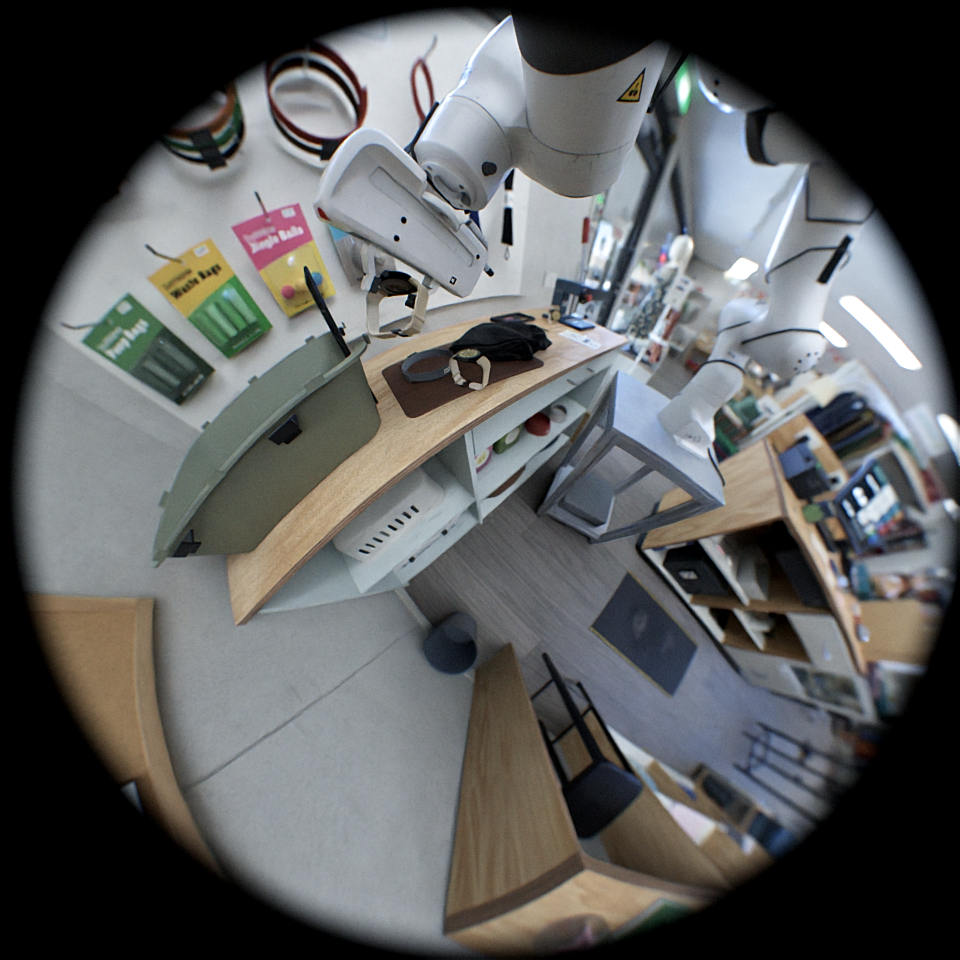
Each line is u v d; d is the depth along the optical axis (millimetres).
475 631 706
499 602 905
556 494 782
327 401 160
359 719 178
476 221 217
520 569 987
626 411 396
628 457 1337
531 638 805
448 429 278
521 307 633
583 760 288
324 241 125
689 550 685
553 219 301
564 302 518
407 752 167
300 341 245
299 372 246
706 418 270
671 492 974
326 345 254
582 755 314
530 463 1194
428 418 290
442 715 339
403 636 584
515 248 361
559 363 381
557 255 458
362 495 229
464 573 979
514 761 165
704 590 585
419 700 345
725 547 489
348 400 183
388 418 294
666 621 745
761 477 306
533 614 869
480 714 378
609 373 829
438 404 300
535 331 419
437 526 636
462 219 222
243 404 183
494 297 523
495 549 1041
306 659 205
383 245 73
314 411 154
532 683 676
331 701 171
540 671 709
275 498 172
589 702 474
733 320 121
